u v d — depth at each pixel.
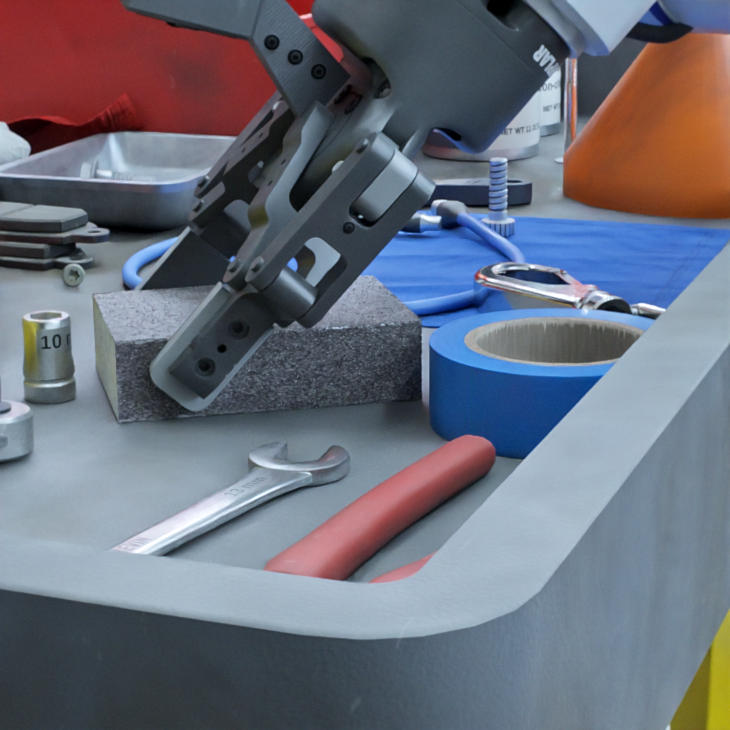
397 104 0.614
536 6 0.612
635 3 0.625
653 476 0.409
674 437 0.426
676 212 0.936
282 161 0.629
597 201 0.961
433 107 0.617
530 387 0.584
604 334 0.641
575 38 0.628
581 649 0.362
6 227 0.851
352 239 0.593
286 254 0.591
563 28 0.621
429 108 0.617
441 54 0.613
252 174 0.679
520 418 0.587
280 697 0.318
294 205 0.631
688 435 0.441
